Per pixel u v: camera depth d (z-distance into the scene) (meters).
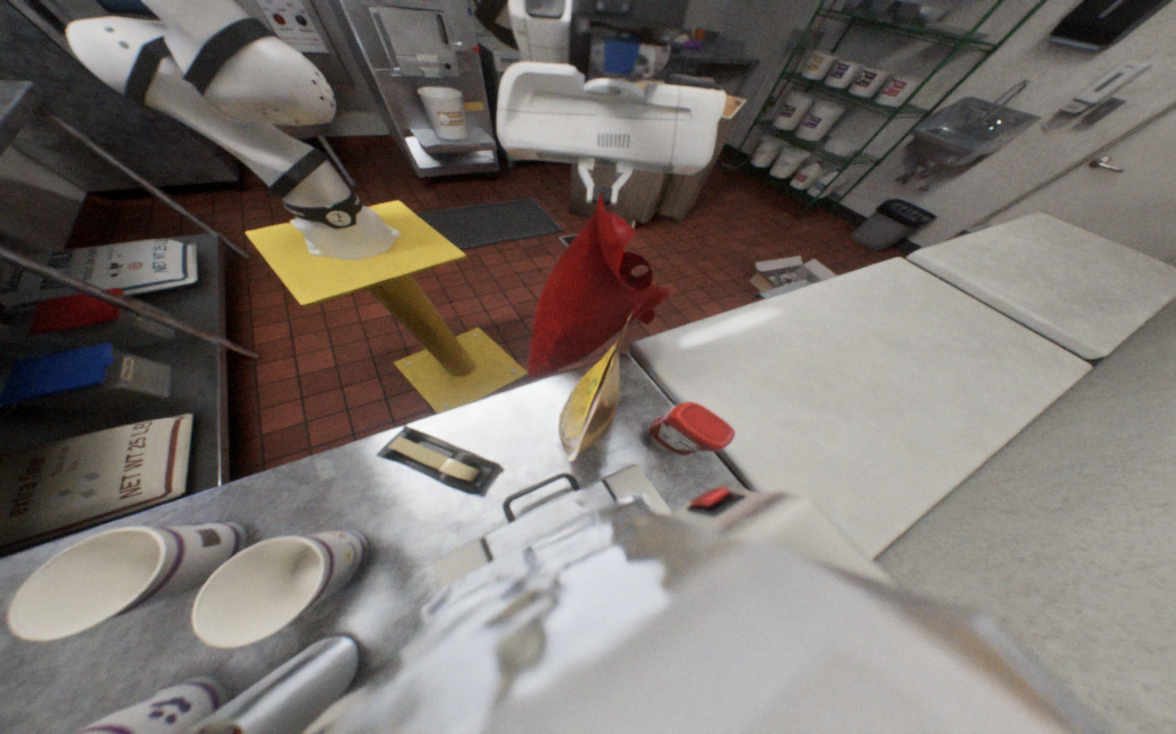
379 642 0.337
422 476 0.441
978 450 0.614
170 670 0.310
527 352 1.589
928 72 2.099
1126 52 1.557
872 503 0.526
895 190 2.513
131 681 0.303
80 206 1.724
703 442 0.367
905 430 0.623
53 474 0.825
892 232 2.427
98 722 0.247
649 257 2.199
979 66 1.925
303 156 0.496
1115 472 0.589
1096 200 1.846
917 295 0.913
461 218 2.220
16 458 0.837
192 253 1.427
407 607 0.357
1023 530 0.552
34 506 0.781
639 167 0.315
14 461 0.833
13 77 1.369
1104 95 1.610
